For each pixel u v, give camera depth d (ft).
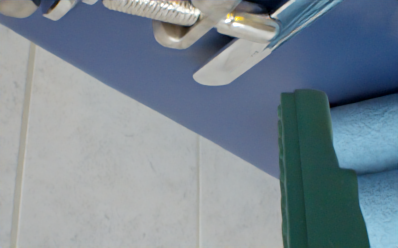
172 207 1.944
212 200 2.121
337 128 1.243
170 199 1.945
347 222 0.416
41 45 1.120
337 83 1.221
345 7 0.997
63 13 0.803
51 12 0.805
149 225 1.843
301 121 0.516
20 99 1.558
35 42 1.114
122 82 1.226
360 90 1.250
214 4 0.867
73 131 1.681
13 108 1.534
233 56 1.060
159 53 1.126
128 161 1.829
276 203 2.456
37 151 1.569
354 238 0.403
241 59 1.072
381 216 1.151
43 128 1.600
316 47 1.104
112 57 1.144
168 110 1.339
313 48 1.107
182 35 0.932
